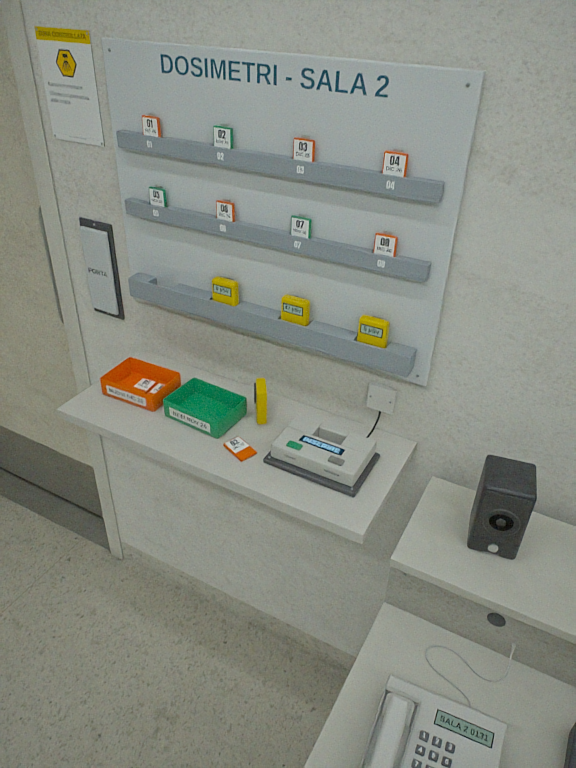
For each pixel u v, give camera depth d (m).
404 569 1.086
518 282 1.023
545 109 0.882
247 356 1.406
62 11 1.194
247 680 1.822
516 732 0.976
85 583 2.094
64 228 1.494
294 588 1.764
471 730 0.924
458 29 0.885
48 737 1.668
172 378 1.424
